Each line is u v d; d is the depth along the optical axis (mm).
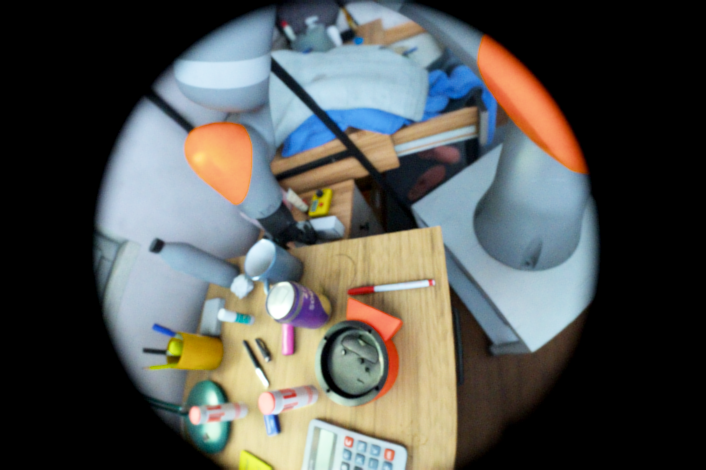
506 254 437
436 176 1236
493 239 447
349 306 343
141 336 441
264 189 432
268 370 412
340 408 328
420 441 265
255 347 448
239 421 391
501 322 698
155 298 487
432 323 325
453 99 610
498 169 364
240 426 385
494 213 415
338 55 614
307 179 784
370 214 843
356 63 524
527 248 399
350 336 334
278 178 760
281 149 743
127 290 430
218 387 433
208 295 592
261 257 462
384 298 373
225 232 700
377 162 690
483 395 788
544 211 310
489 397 775
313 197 721
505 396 751
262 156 410
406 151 682
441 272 350
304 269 477
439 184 1267
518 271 442
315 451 302
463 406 802
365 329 311
